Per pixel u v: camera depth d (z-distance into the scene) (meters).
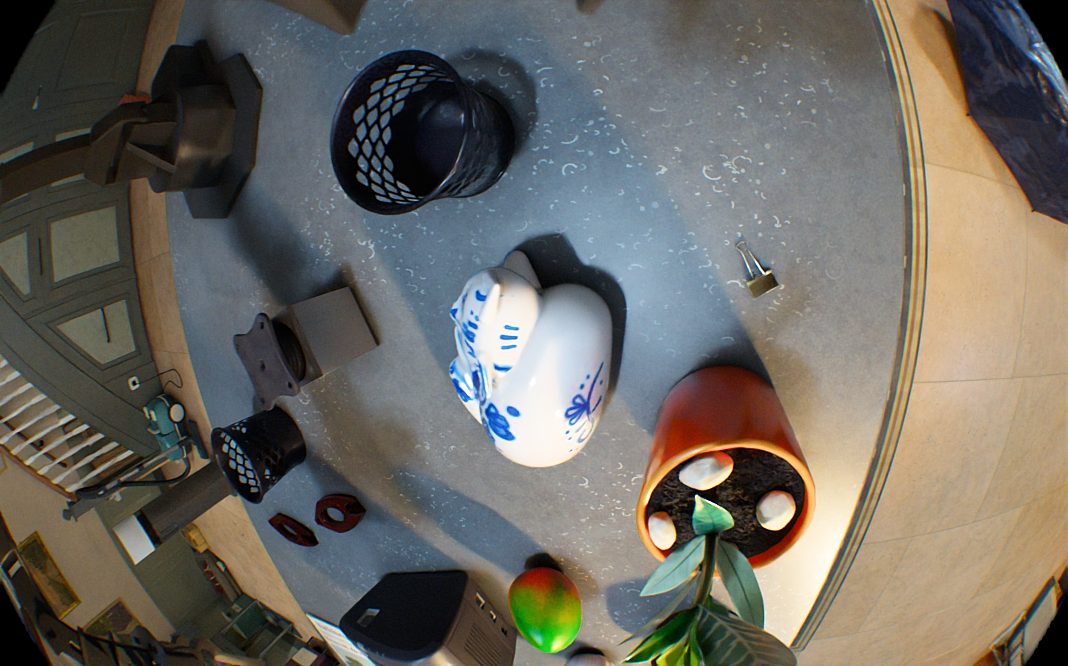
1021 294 0.630
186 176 0.326
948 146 0.643
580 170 0.275
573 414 0.249
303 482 0.487
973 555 0.851
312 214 0.355
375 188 0.327
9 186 0.098
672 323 0.286
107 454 2.194
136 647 0.125
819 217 0.232
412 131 0.292
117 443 1.779
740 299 0.267
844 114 0.203
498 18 0.255
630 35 0.234
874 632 1.095
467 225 0.312
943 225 0.720
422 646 0.319
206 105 0.305
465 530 0.410
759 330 0.268
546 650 0.312
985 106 0.472
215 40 0.339
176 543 2.822
